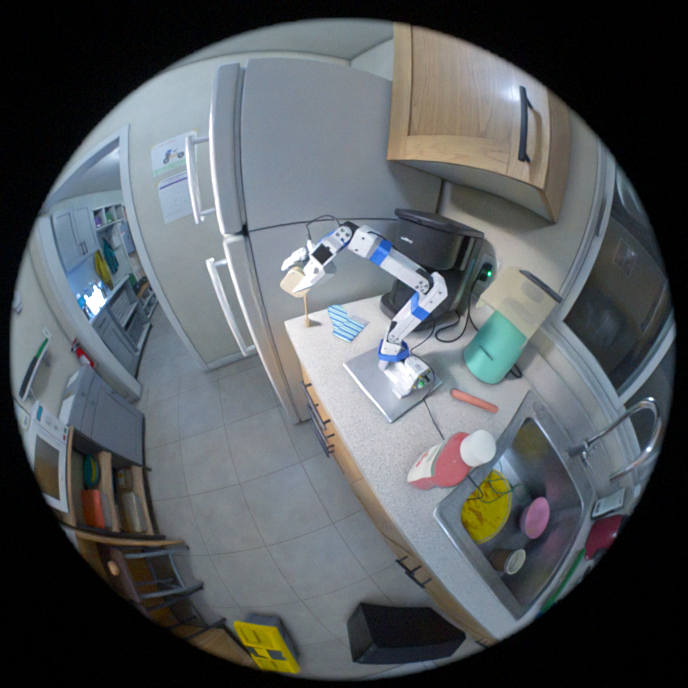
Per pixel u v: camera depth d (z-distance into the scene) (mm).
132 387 1078
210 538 591
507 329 336
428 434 353
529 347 424
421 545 196
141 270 2551
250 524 736
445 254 382
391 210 483
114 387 904
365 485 474
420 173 407
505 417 366
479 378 438
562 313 318
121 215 997
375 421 374
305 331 548
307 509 858
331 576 548
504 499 338
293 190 336
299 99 151
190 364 1512
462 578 120
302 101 158
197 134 331
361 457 323
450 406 397
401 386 403
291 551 653
